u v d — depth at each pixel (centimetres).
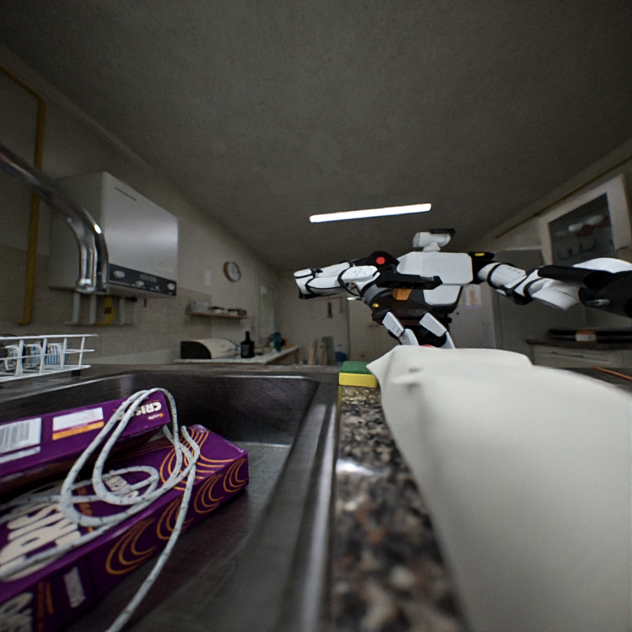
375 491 12.1
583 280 32.8
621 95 103.2
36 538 17.4
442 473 7.4
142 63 87.1
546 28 79.2
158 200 146.4
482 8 73.8
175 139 122.1
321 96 100.9
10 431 19.4
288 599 7.2
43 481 24.1
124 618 15.3
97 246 22.3
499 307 161.7
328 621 6.8
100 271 22.4
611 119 115.4
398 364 18.7
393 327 35.1
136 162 131.7
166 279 116.3
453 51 85.3
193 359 148.9
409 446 11.6
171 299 153.6
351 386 33.5
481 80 95.6
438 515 8.1
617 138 127.4
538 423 5.9
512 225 219.0
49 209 91.3
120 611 16.2
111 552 17.5
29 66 87.3
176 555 20.2
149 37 79.4
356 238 264.2
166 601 16.8
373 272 48.8
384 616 6.9
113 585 17.6
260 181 158.3
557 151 136.2
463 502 6.0
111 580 17.5
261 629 6.5
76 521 17.4
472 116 112.1
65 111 98.2
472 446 6.4
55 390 35.1
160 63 87.2
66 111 98.6
